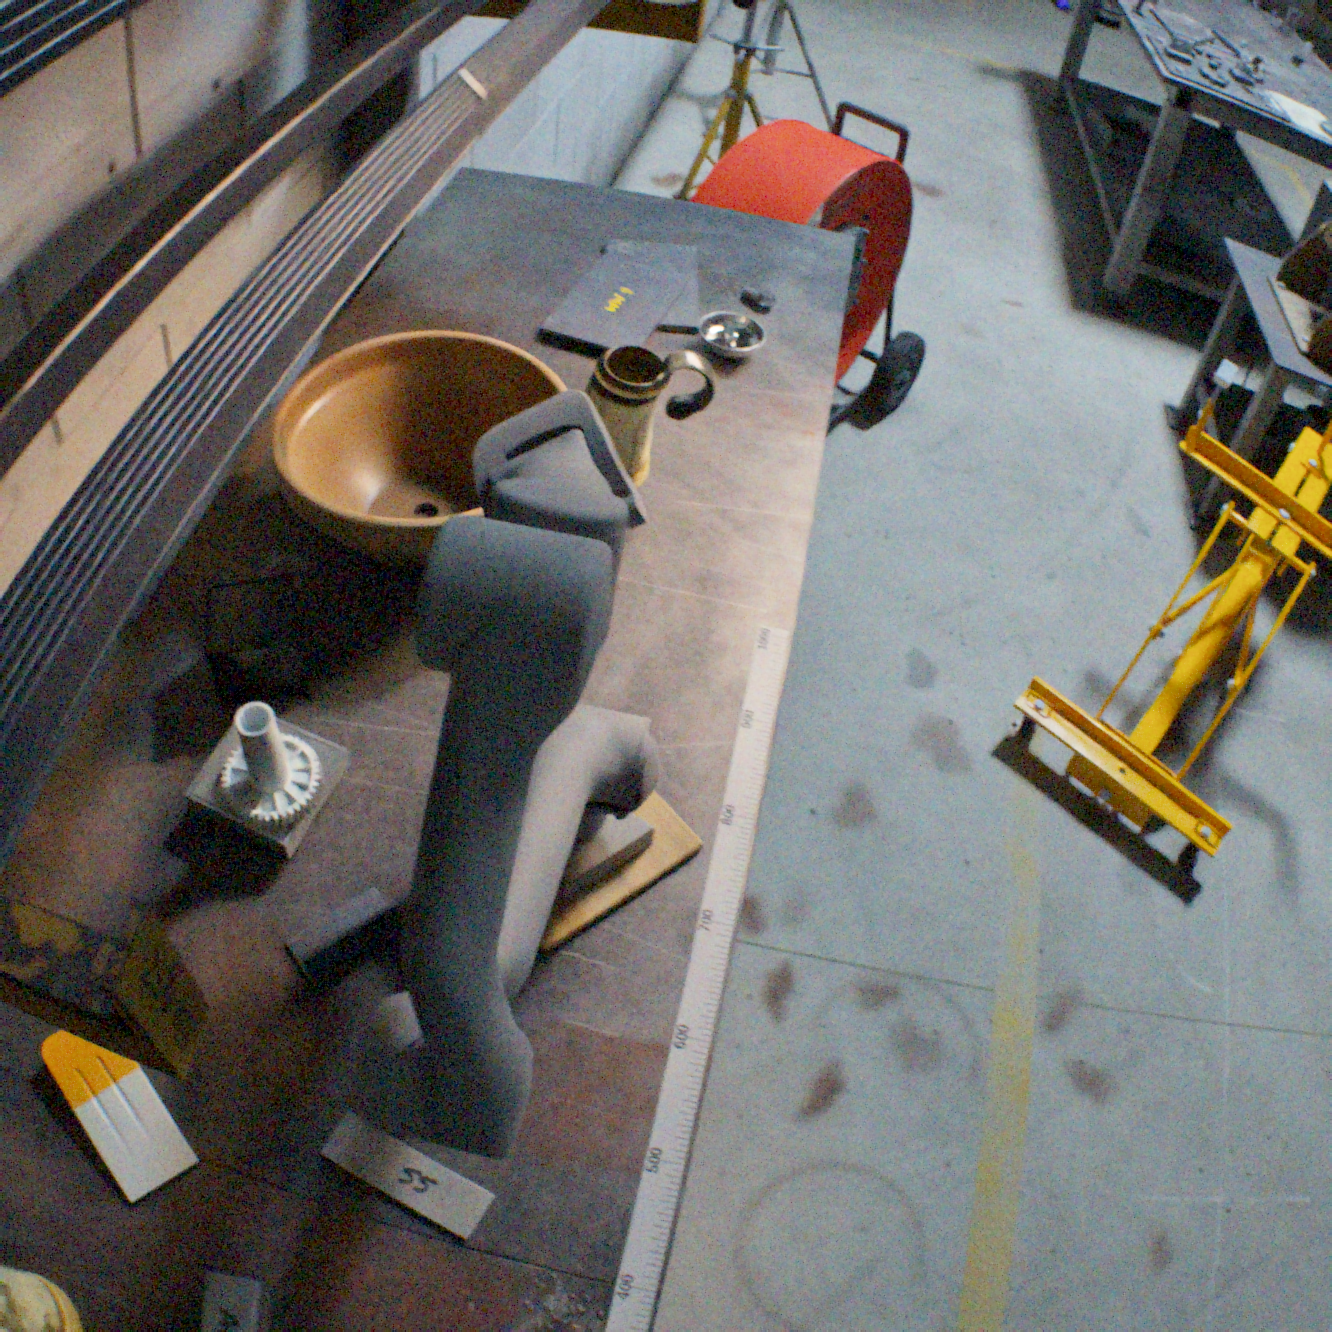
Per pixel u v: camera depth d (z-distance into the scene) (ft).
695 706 3.327
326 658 3.275
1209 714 7.450
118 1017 1.307
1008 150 13.174
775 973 5.931
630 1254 2.319
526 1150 2.457
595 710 2.695
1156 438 9.446
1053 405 9.495
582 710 2.676
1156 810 6.464
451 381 3.713
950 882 6.398
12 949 1.333
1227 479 6.592
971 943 6.158
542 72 7.278
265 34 3.473
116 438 1.862
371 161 2.371
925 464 8.706
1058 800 6.844
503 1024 1.528
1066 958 6.145
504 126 6.821
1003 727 7.158
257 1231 2.218
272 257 2.062
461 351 3.664
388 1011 1.638
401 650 3.327
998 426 9.166
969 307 10.339
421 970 1.448
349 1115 2.430
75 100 2.542
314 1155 2.366
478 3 3.639
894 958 6.056
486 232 4.855
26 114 2.345
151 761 2.970
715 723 3.297
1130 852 6.651
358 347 3.549
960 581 7.939
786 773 6.751
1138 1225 5.114
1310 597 8.420
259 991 2.607
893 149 12.559
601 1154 2.474
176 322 3.610
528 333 4.377
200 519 3.566
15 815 1.452
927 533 8.207
